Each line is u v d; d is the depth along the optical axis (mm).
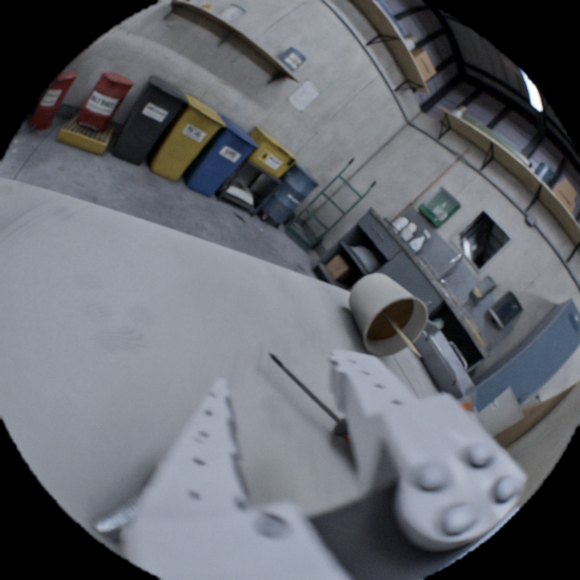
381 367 84
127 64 1184
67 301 94
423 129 2653
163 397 105
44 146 925
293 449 136
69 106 1151
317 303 304
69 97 1077
